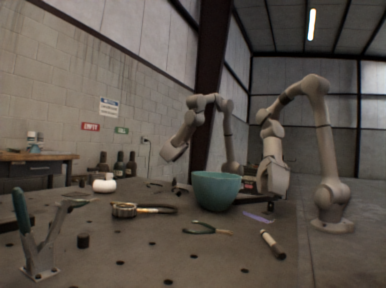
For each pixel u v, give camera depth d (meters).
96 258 0.387
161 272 0.364
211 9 5.610
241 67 10.799
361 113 10.196
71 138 2.563
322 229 0.592
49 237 0.340
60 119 2.419
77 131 2.634
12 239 0.405
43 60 2.183
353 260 2.017
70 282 0.306
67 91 2.476
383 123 9.720
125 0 3.422
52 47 2.263
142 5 3.827
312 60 11.347
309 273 1.815
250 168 2.458
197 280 0.347
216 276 0.362
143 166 3.858
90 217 0.595
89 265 0.360
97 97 2.883
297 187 6.579
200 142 5.535
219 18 5.497
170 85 4.539
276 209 0.817
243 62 11.207
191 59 5.725
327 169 0.628
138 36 3.798
